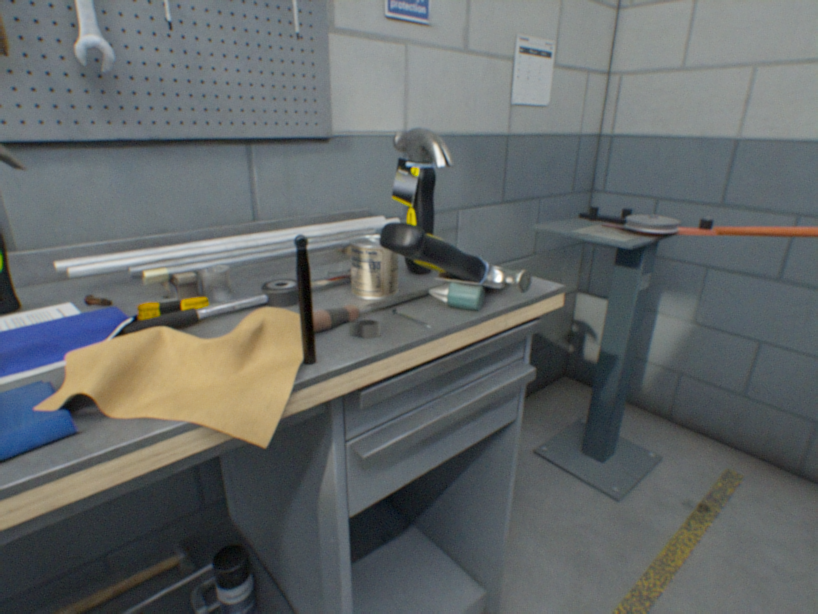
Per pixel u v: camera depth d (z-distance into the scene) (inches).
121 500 42.05
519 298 31.28
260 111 39.72
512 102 60.26
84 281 33.68
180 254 34.09
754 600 48.40
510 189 65.34
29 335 24.74
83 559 41.27
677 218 70.46
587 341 86.96
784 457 66.91
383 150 49.76
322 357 23.05
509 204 66.14
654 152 70.78
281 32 38.98
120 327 23.44
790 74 56.94
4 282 27.35
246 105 38.84
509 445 39.34
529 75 60.91
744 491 63.20
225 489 47.10
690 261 70.50
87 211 34.32
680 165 68.51
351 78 45.01
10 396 19.00
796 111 57.33
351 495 27.60
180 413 18.23
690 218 69.12
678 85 66.30
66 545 39.98
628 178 74.56
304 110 42.20
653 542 55.30
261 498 38.46
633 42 69.37
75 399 19.28
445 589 46.45
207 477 47.13
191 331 25.75
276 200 43.58
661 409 79.16
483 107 57.53
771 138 59.83
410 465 30.48
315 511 29.97
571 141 71.66
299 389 21.00
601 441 66.77
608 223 62.62
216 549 44.41
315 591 33.66
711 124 64.41
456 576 47.82
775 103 58.68
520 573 51.33
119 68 32.60
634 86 70.71
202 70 36.00
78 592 40.02
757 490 63.39
